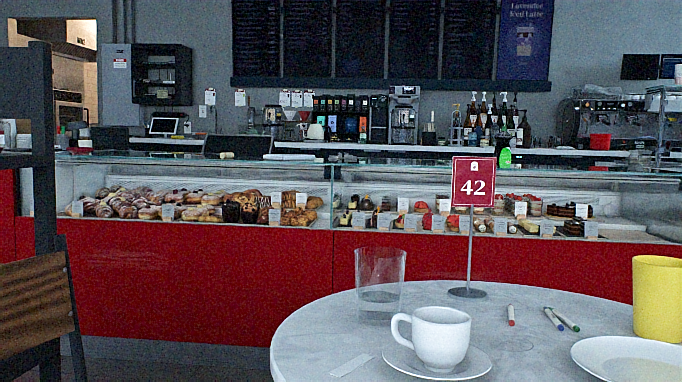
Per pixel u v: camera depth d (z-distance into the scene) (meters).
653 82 4.913
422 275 2.206
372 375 0.583
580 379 0.586
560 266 2.144
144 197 2.736
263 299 2.289
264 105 5.314
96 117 8.691
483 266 2.176
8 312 0.885
